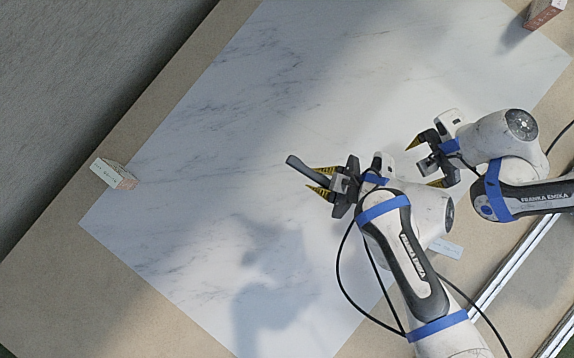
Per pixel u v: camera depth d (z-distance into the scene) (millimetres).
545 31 1454
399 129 1441
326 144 1440
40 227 1433
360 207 929
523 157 1021
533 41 1451
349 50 1450
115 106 1545
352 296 1423
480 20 1453
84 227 1431
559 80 1448
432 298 813
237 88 1446
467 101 1444
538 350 1415
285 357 1417
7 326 1423
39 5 947
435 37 1452
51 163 1447
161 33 1464
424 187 1011
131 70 1466
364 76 1447
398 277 848
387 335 1421
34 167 1377
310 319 1421
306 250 1428
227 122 1443
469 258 1429
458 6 1455
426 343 814
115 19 1203
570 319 1392
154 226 1431
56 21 1022
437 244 1273
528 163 1021
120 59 1363
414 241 868
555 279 1426
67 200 1436
